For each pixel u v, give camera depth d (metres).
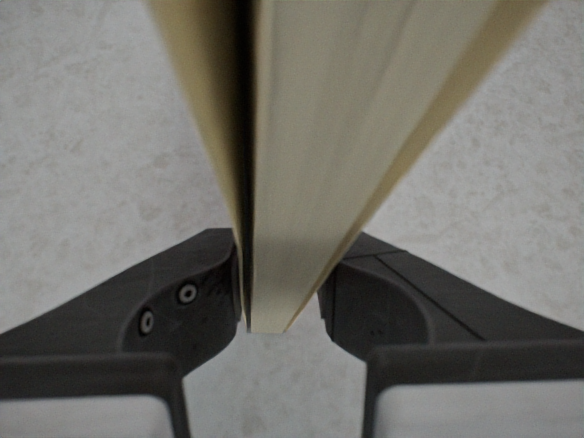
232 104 0.053
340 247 0.064
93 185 0.173
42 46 0.196
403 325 0.076
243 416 0.148
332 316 0.093
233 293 0.094
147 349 0.073
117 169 0.177
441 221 0.185
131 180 0.176
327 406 0.152
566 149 0.207
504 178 0.197
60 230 0.165
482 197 0.191
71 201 0.170
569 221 0.192
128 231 0.168
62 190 0.171
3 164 0.173
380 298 0.081
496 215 0.189
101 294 0.075
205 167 0.182
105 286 0.078
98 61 0.197
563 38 0.236
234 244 0.100
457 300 0.071
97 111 0.187
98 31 0.203
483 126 0.207
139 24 0.207
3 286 0.155
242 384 0.151
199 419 0.146
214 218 0.174
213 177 0.181
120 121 0.186
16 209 0.166
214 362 0.153
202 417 0.146
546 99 0.218
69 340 0.061
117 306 0.070
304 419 0.149
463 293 0.073
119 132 0.184
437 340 0.060
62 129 0.182
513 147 0.204
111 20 0.206
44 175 0.173
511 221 0.188
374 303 0.083
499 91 0.216
